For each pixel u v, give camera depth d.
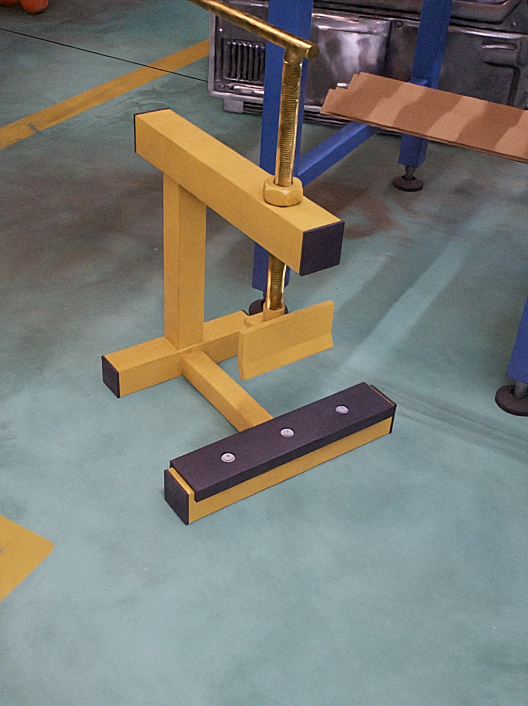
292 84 0.900
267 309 1.057
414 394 1.296
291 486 1.129
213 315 1.434
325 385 1.302
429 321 1.455
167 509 1.085
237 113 2.149
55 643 0.923
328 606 0.980
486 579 1.024
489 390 1.314
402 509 1.107
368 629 0.959
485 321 1.465
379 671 0.917
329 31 1.966
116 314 1.421
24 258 1.545
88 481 1.116
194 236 1.183
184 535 1.052
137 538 1.044
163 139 1.112
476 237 1.702
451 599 0.998
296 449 1.104
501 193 1.867
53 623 0.943
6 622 0.940
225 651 0.926
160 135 1.116
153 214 1.704
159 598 0.976
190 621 0.954
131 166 1.873
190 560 1.022
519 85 1.946
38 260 1.542
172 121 1.146
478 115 1.525
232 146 1.987
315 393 1.285
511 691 0.907
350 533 1.070
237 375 1.309
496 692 0.905
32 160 1.869
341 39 1.969
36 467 1.131
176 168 1.107
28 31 2.576
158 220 1.685
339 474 1.151
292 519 1.083
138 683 0.891
